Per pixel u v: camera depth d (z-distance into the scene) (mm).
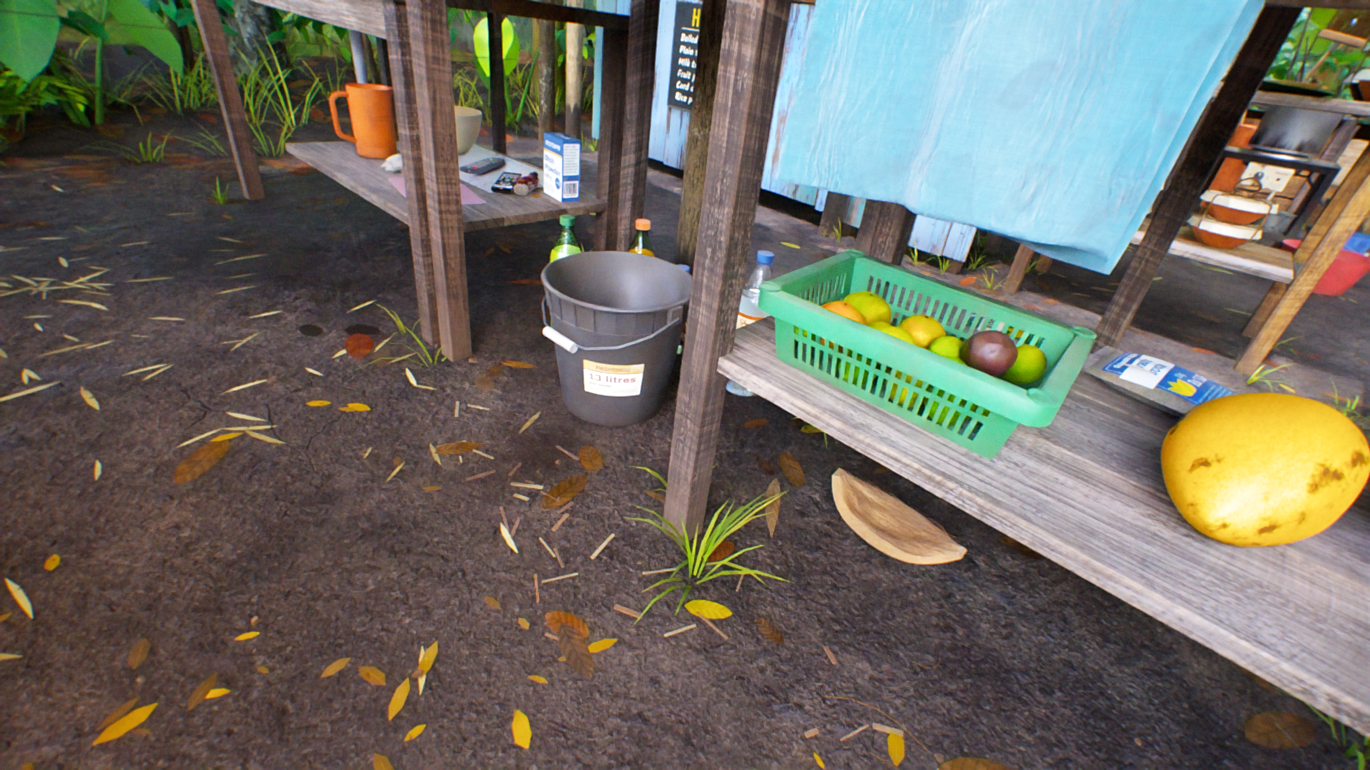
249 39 3016
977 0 402
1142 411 815
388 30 1062
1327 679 469
